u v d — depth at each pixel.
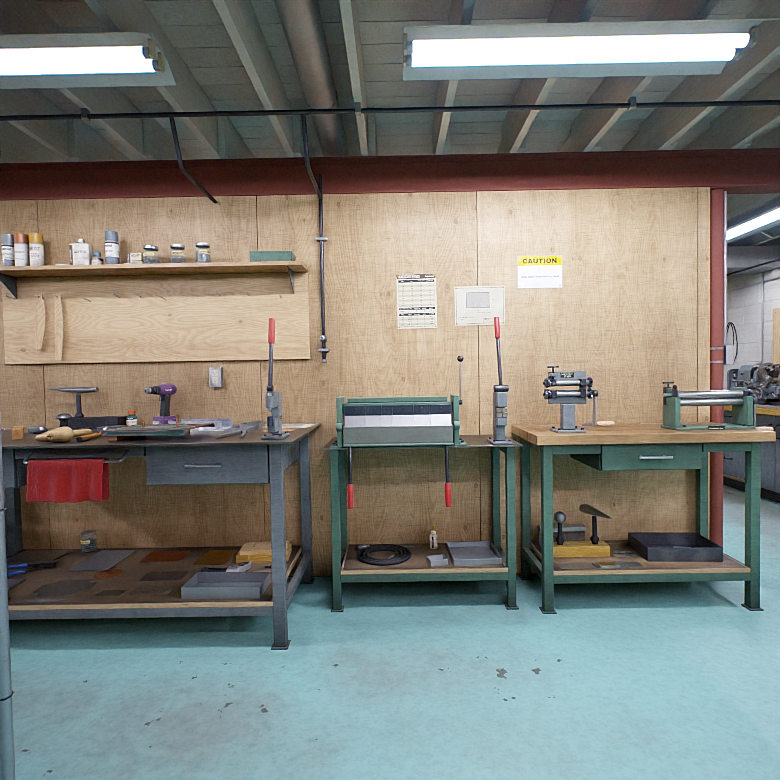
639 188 2.791
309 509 2.783
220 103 2.659
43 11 1.965
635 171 2.844
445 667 1.968
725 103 2.237
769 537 3.423
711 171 2.842
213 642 2.185
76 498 2.042
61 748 1.569
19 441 2.207
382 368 2.829
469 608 2.461
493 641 2.153
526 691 1.810
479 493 2.848
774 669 1.917
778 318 4.977
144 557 2.680
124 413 2.843
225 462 2.102
